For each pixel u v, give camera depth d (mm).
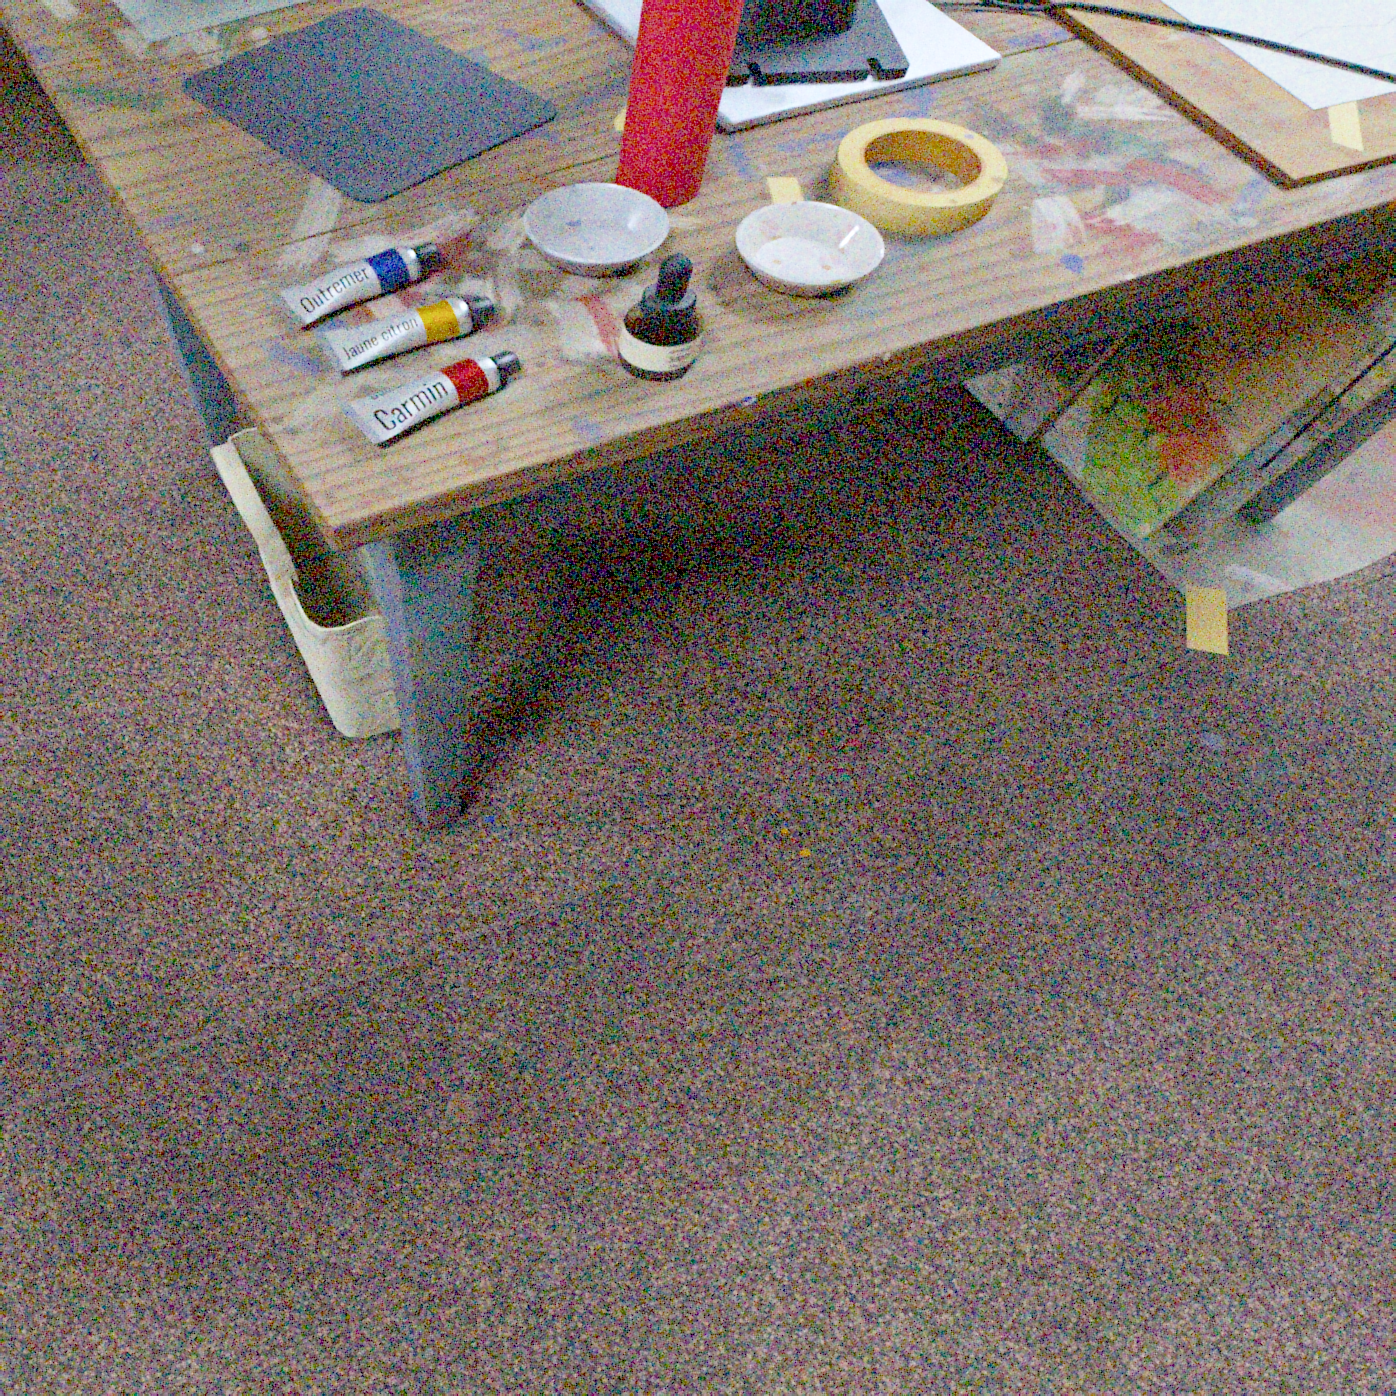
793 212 694
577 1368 1058
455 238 718
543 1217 1122
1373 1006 1187
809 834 1302
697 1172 1137
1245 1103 1146
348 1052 1205
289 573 1138
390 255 677
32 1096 1193
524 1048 1201
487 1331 1076
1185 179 729
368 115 776
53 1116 1183
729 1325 1071
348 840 1318
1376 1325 1044
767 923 1255
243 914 1280
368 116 775
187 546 1520
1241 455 1320
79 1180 1152
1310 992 1196
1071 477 1529
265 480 1318
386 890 1288
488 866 1297
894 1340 1059
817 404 786
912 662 1403
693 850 1298
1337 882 1252
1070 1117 1147
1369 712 1350
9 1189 1150
